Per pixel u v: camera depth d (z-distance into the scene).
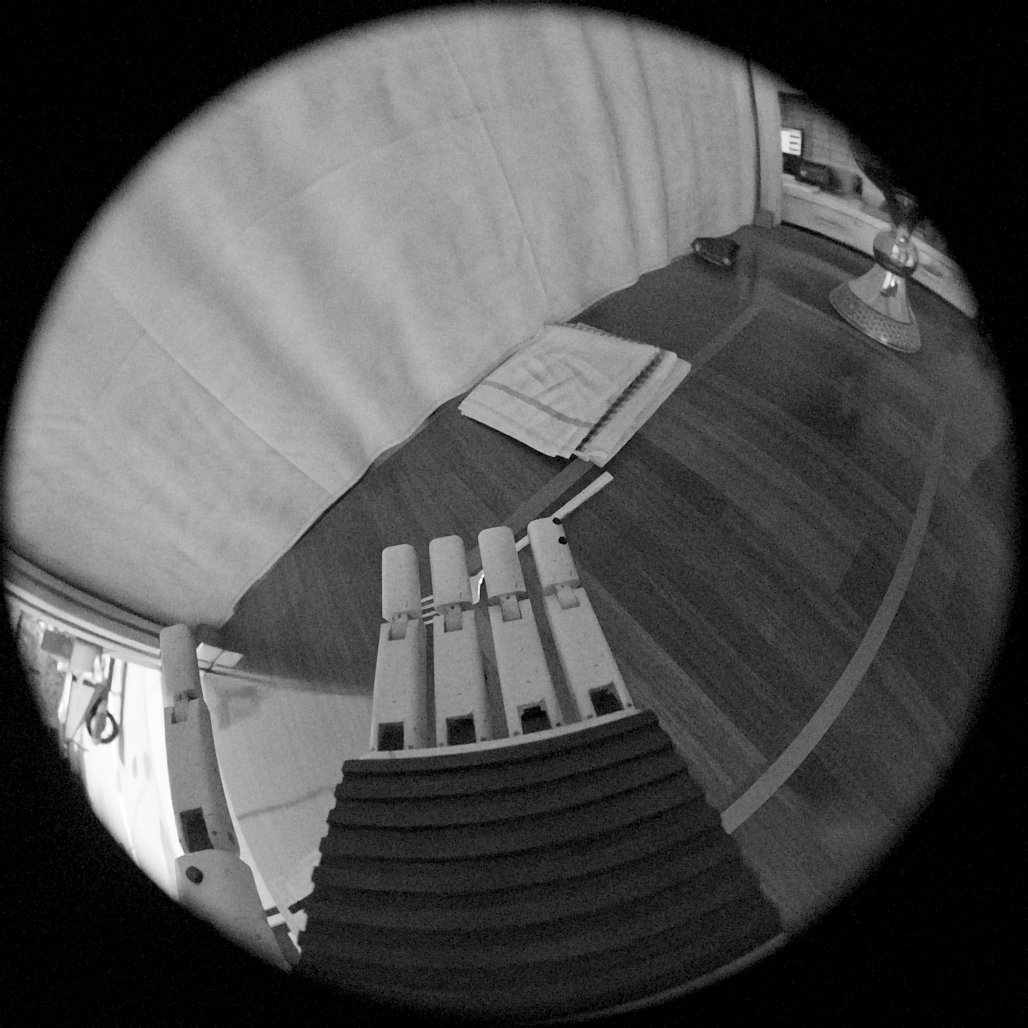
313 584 0.326
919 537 0.147
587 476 0.282
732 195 0.372
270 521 0.330
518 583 0.119
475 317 0.334
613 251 0.360
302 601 0.320
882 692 0.120
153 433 0.190
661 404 0.293
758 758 0.142
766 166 0.320
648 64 0.151
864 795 0.090
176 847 0.814
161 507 0.230
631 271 0.392
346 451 0.350
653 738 0.056
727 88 0.183
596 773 0.053
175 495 0.236
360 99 0.116
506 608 0.114
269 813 0.206
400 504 0.336
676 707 0.179
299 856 0.177
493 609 0.115
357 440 0.356
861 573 0.164
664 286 0.389
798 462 0.221
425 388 0.367
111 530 0.195
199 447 0.234
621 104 0.199
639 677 0.197
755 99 0.197
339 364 0.282
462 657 0.098
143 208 0.078
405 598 0.116
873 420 0.204
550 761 0.058
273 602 0.335
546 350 0.356
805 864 0.084
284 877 0.162
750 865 0.103
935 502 0.147
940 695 0.089
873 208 0.456
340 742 0.232
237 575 0.342
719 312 0.332
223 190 0.115
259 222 0.153
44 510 0.118
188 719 0.059
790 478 0.218
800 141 0.532
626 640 0.211
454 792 0.051
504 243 0.289
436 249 0.257
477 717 0.081
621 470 0.274
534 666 0.093
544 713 0.083
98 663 0.593
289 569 0.351
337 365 0.282
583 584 0.240
